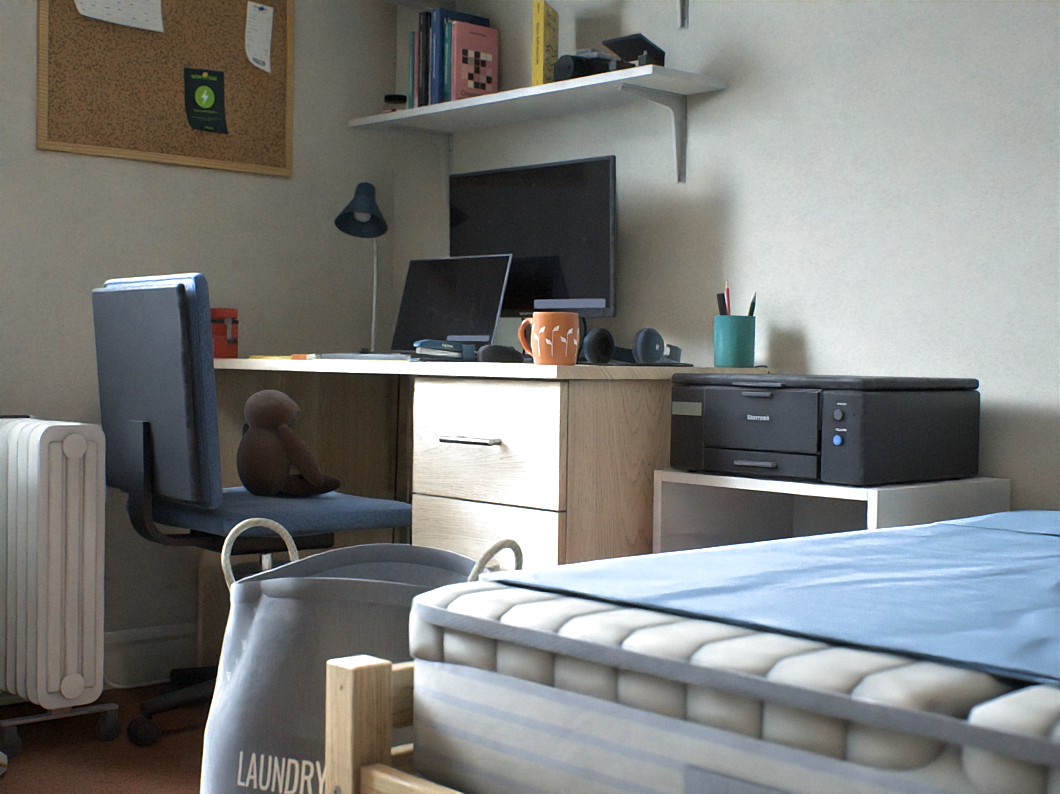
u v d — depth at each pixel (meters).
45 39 3.156
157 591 3.389
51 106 3.174
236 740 1.702
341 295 3.709
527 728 1.348
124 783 2.581
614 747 1.267
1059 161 2.468
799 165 2.862
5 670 2.857
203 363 2.667
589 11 3.285
